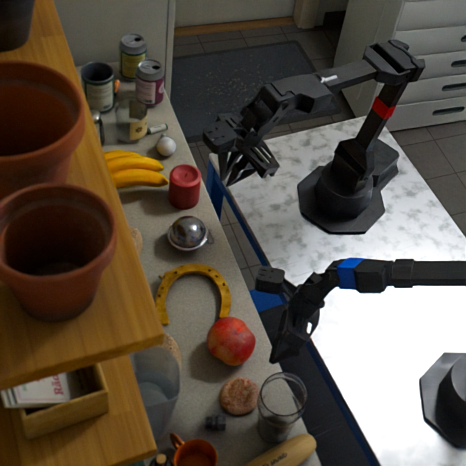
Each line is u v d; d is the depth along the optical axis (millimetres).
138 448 1045
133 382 1103
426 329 1710
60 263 859
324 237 1808
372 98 3206
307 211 1836
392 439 1521
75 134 827
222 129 1372
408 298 1753
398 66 1585
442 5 2964
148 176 1726
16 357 784
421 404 1587
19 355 786
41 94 889
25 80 886
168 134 1916
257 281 1380
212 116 3223
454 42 3155
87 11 1909
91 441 1036
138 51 1935
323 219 1832
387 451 1502
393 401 1576
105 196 940
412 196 1965
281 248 1757
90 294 811
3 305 817
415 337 1690
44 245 837
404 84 1673
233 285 1678
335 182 1820
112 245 772
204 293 1647
